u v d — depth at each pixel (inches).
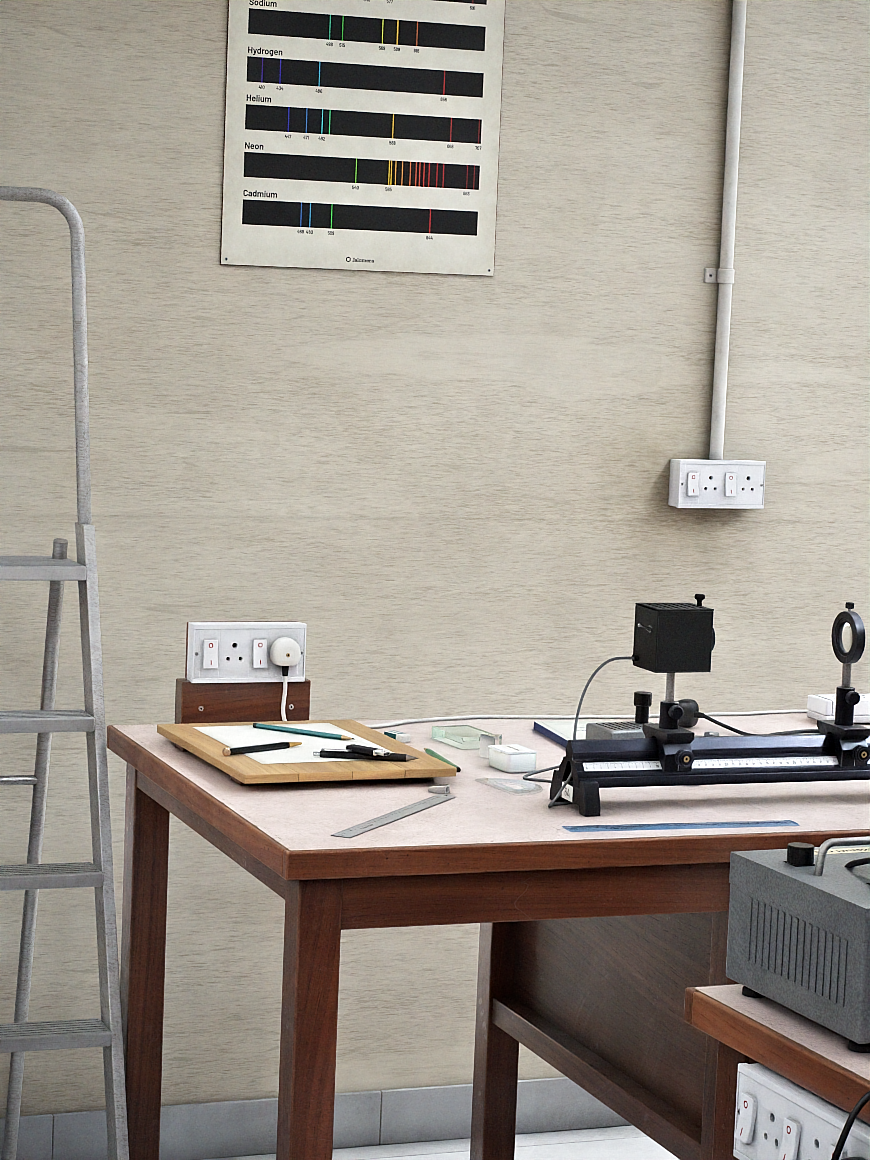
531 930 160.51
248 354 180.20
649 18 187.67
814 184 193.63
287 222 179.98
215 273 178.77
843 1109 91.12
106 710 179.51
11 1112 175.82
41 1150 180.96
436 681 187.64
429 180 183.17
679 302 190.93
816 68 192.64
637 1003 146.35
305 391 181.90
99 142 175.06
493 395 186.73
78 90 174.20
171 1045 183.79
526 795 138.80
